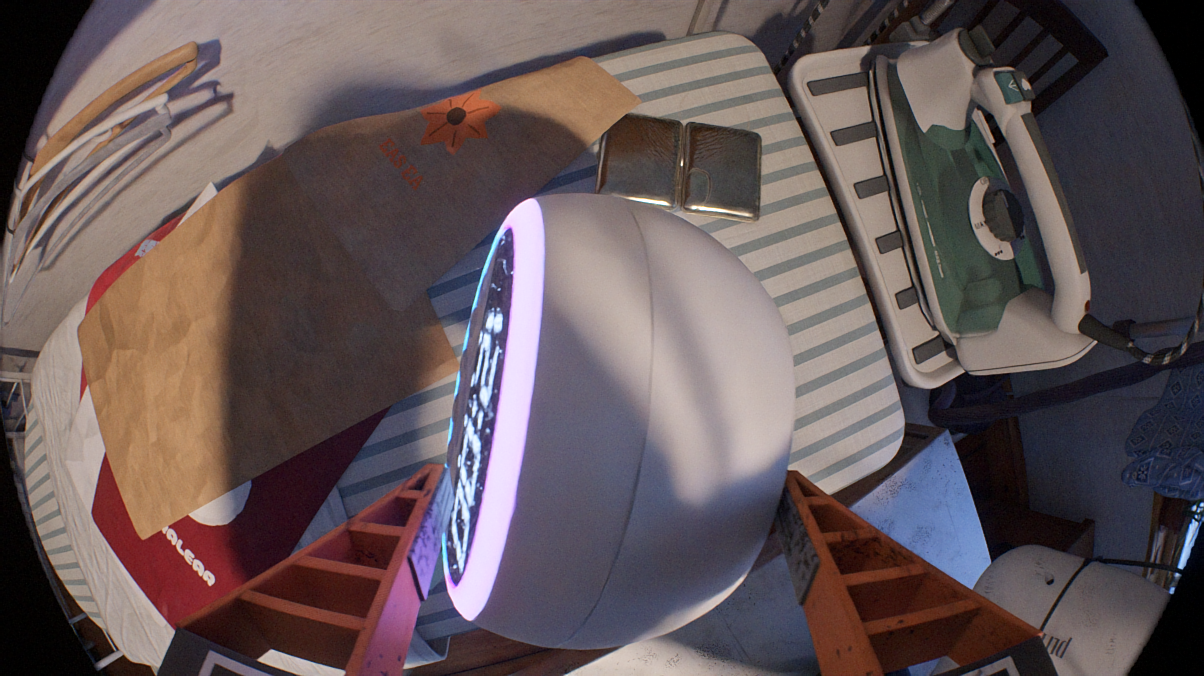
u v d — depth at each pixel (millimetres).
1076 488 935
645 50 391
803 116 412
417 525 99
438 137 371
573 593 96
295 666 331
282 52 433
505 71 676
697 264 113
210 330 343
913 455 492
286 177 355
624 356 96
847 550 99
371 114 640
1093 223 740
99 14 179
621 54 389
